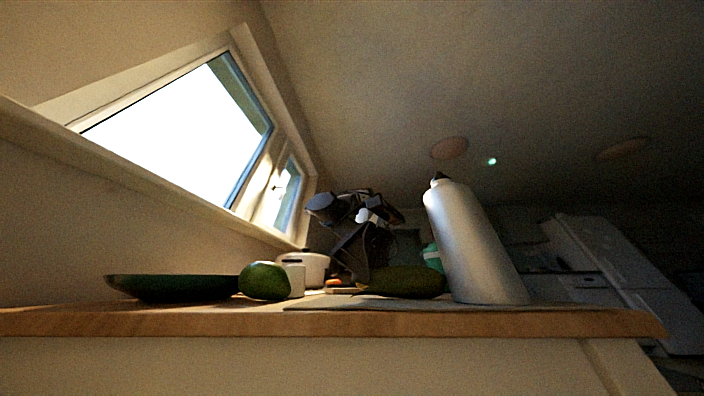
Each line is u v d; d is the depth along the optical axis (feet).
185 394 0.490
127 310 0.586
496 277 0.623
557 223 7.722
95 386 0.508
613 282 6.030
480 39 3.268
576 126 5.116
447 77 3.868
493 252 0.678
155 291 0.757
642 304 5.566
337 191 8.600
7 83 0.774
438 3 2.843
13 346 0.576
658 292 5.745
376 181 7.786
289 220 4.242
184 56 1.854
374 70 3.729
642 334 0.464
